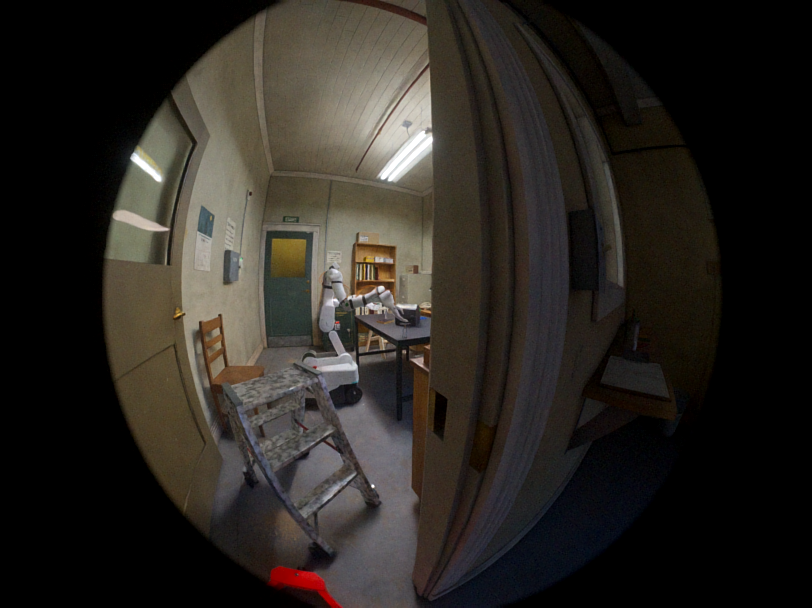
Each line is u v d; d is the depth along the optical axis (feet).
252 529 1.154
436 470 0.717
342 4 1.358
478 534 0.521
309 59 3.084
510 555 1.211
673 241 2.427
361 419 5.290
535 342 0.458
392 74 4.362
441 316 0.712
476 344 0.514
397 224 14.101
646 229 3.318
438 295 0.726
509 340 0.491
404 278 12.733
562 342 0.571
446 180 0.665
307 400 5.416
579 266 0.692
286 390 2.138
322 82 4.253
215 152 2.775
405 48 3.266
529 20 0.940
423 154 6.872
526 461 0.593
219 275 4.519
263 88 3.552
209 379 3.059
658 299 3.109
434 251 0.743
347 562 1.223
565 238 0.549
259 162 6.796
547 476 1.106
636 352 1.298
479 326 0.508
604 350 1.593
